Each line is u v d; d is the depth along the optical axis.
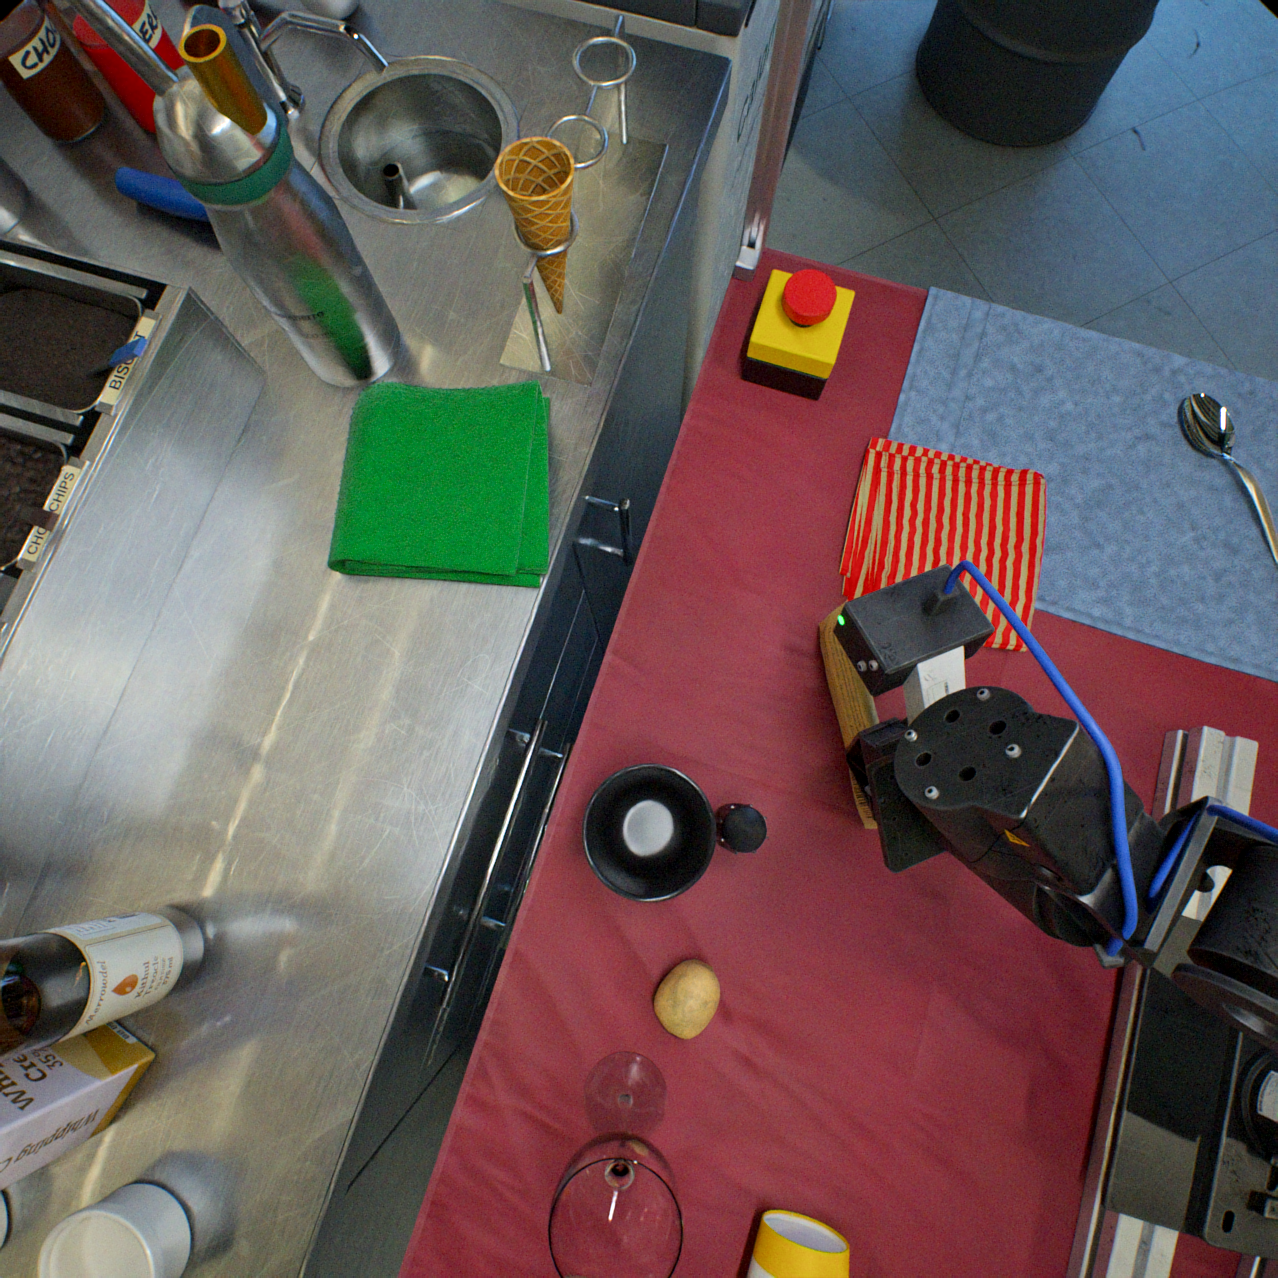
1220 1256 0.466
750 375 0.586
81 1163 0.471
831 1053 0.494
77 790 0.520
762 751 0.536
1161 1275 0.429
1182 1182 0.435
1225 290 1.618
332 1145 0.473
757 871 0.518
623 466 0.845
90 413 0.468
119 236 0.615
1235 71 1.748
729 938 0.509
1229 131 1.708
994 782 0.262
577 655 0.933
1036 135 1.674
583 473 0.568
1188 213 1.660
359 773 0.522
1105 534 0.563
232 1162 0.471
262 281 0.462
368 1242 0.734
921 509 0.559
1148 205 1.665
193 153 0.382
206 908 0.504
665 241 0.610
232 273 0.607
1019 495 0.558
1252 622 0.548
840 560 0.565
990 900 0.513
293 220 0.436
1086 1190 0.471
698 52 0.650
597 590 0.934
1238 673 0.545
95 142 0.636
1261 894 0.242
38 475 0.478
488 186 0.622
